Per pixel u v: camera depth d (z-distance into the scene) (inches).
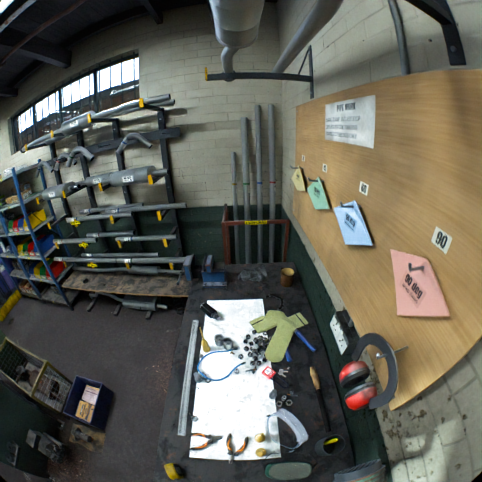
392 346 12.35
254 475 13.62
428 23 4.21
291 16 30.16
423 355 8.61
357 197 19.13
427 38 5.43
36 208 70.95
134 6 31.63
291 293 45.90
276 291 46.84
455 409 4.57
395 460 6.90
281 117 59.01
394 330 12.54
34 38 18.13
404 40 7.68
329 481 10.74
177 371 29.35
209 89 54.35
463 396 4.54
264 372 28.48
